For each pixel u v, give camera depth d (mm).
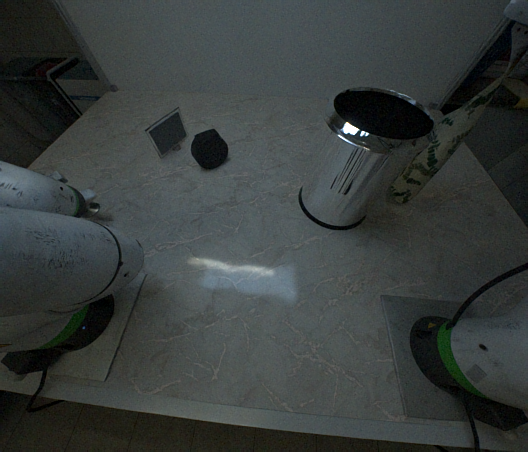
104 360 393
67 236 193
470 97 953
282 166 715
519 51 296
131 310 446
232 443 915
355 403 369
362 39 769
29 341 298
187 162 723
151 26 788
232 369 396
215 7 725
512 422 298
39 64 1414
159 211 604
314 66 867
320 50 814
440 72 836
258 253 534
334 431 350
